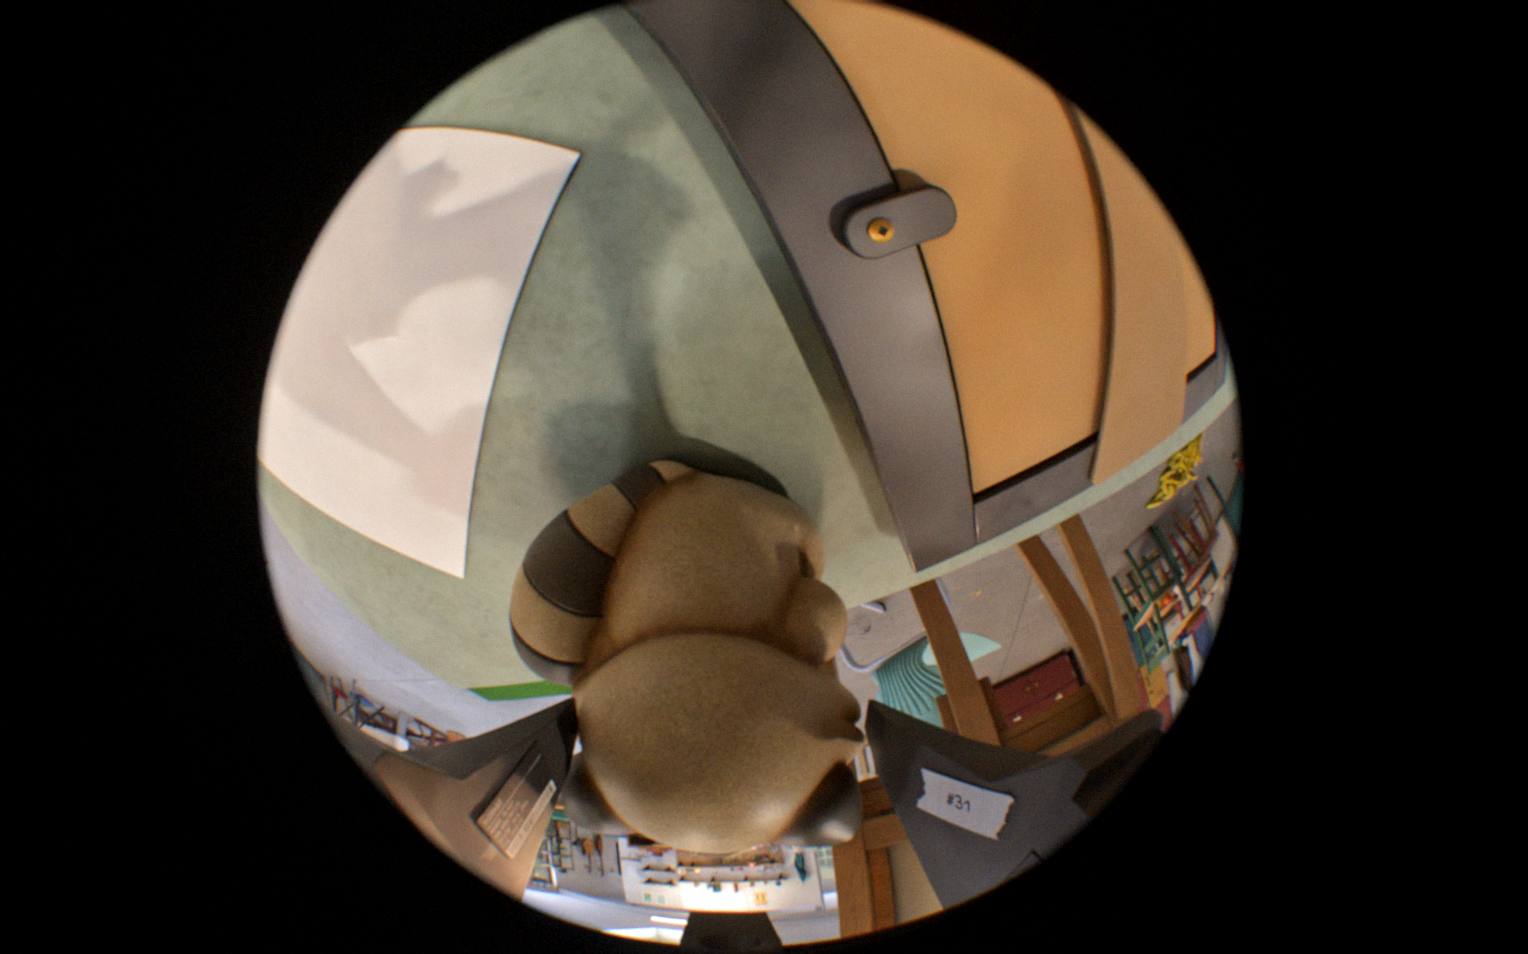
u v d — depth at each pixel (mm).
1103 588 423
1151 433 134
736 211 99
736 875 4510
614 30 56
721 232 102
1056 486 150
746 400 136
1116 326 100
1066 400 126
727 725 83
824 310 98
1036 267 95
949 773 67
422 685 2217
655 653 98
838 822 81
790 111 67
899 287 96
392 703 2677
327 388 104
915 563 168
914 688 1109
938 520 152
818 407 140
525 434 134
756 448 149
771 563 124
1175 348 105
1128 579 2200
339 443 120
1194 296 93
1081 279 97
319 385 101
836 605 123
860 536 184
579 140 80
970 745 72
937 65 58
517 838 57
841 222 83
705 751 79
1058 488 151
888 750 91
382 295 91
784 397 137
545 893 3802
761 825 76
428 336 104
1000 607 2042
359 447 123
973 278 98
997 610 2059
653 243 102
